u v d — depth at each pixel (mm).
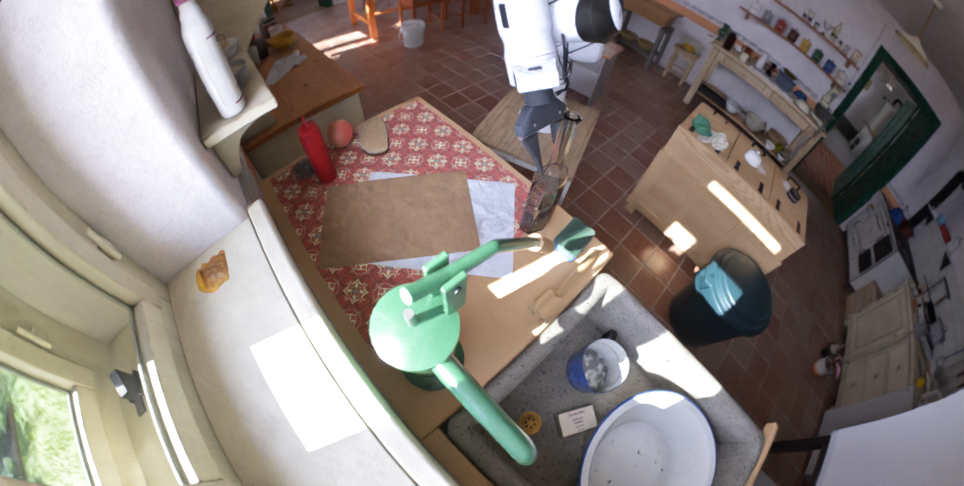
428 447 478
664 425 640
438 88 2412
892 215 1322
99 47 104
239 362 325
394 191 745
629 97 2661
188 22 210
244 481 247
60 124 100
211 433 263
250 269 394
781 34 1742
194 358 313
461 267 307
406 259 657
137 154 221
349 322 579
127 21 124
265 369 328
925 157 859
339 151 808
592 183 1994
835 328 1560
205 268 379
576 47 761
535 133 518
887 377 773
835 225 2236
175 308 342
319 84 987
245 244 413
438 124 888
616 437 652
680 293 1505
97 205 195
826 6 1182
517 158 987
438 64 2632
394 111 911
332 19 3303
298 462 277
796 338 1509
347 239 668
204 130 340
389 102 2276
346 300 600
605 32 389
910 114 985
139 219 266
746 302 1091
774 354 1449
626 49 3354
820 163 2922
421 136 856
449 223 711
